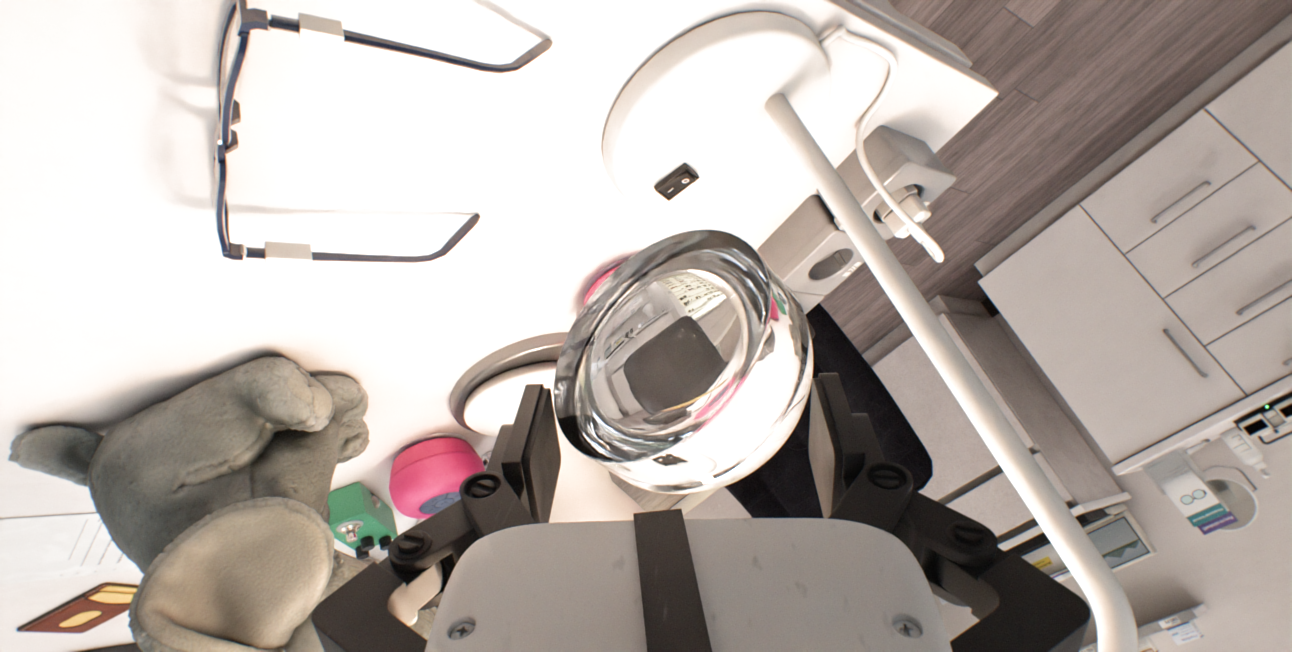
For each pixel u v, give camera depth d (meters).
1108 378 2.351
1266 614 2.387
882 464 0.187
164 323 0.448
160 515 0.451
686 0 0.390
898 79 0.506
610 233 0.533
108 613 0.745
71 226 0.370
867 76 0.492
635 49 0.405
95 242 0.383
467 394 0.626
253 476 0.478
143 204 0.374
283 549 0.446
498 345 0.603
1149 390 2.267
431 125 0.398
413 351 0.567
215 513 0.446
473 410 0.621
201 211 0.391
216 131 0.344
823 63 0.440
